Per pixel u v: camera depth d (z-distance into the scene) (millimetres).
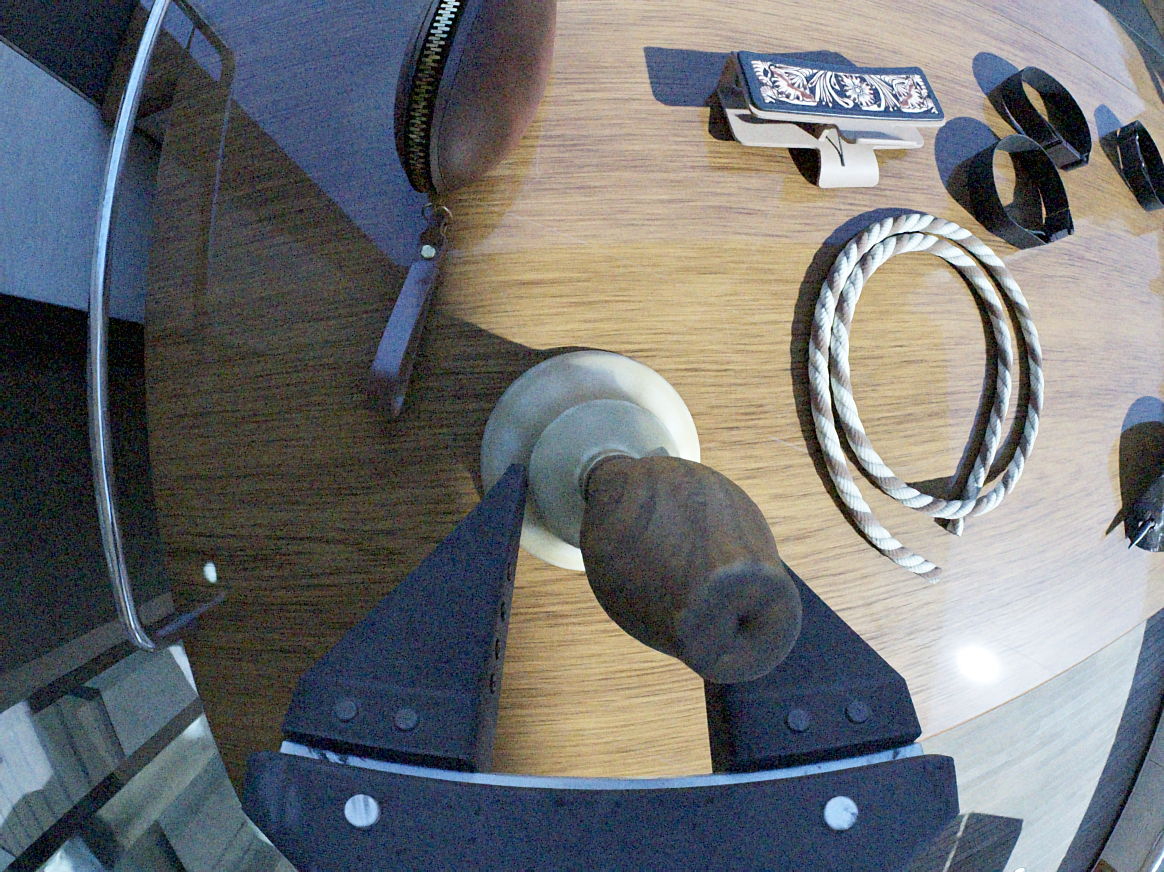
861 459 209
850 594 216
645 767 212
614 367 195
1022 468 212
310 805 62
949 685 224
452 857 57
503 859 58
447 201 199
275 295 195
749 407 210
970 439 219
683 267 206
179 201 189
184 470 194
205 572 196
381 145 196
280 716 200
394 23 193
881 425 215
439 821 62
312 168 194
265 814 60
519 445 179
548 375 194
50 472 375
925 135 213
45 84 173
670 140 204
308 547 199
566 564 200
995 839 1232
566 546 187
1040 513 225
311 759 69
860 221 211
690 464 73
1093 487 229
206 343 193
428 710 84
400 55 194
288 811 60
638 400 177
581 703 209
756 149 207
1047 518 226
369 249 197
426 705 85
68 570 384
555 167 201
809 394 212
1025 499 223
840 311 204
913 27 211
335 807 62
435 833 60
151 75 236
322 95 192
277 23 188
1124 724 1282
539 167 201
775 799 63
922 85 181
